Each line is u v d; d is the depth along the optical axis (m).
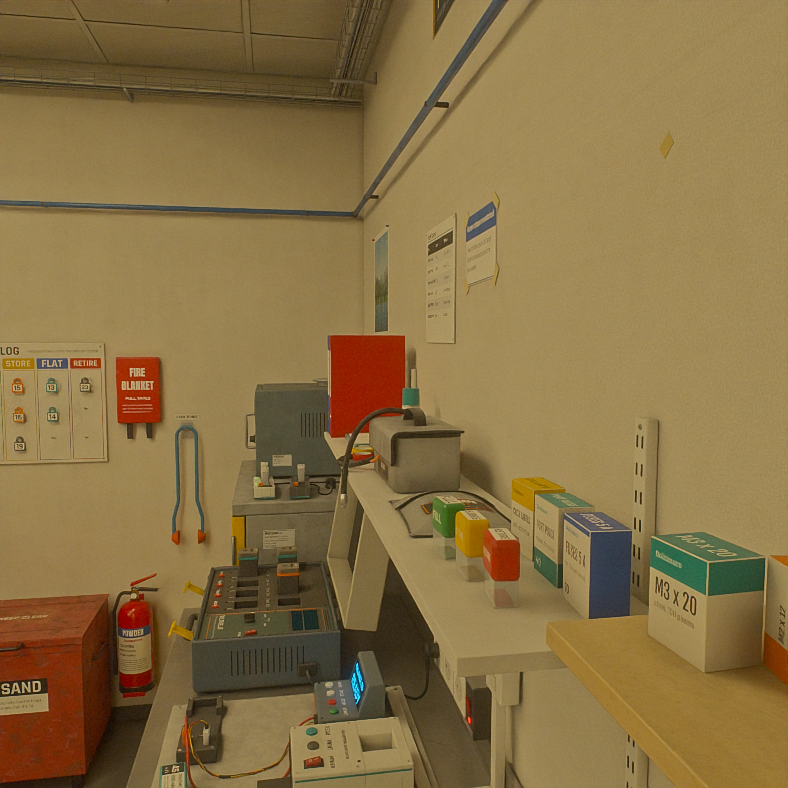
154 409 3.044
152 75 2.978
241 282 3.109
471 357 1.500
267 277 3.127
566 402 1.021
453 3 1.607
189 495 3.139
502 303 1.296
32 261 2.950
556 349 1.054
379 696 1.447
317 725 1.322
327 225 3.157
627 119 0.838
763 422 0.613
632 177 0.828
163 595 3.152
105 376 3.037
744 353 0.636
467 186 1.514
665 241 0.761
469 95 1.491
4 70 2.876
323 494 2.310
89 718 2.723
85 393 3.015
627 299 0.843
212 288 3.088
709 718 0.401
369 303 3.024
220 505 3.167
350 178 3.159
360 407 2.040
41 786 2.699
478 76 1.426
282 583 1.943
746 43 0.628
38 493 3.025
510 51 1.237
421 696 1.600
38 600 2.971
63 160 2.941
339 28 2.603
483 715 1.321
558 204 1.040
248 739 1.435
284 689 1.664
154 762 1.376
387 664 1.793
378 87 2.708
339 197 3.157
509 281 1.257
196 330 3.090
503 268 1.288
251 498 2.261
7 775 2.612
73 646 2.617
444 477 1.308
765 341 0.609
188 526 3.149
